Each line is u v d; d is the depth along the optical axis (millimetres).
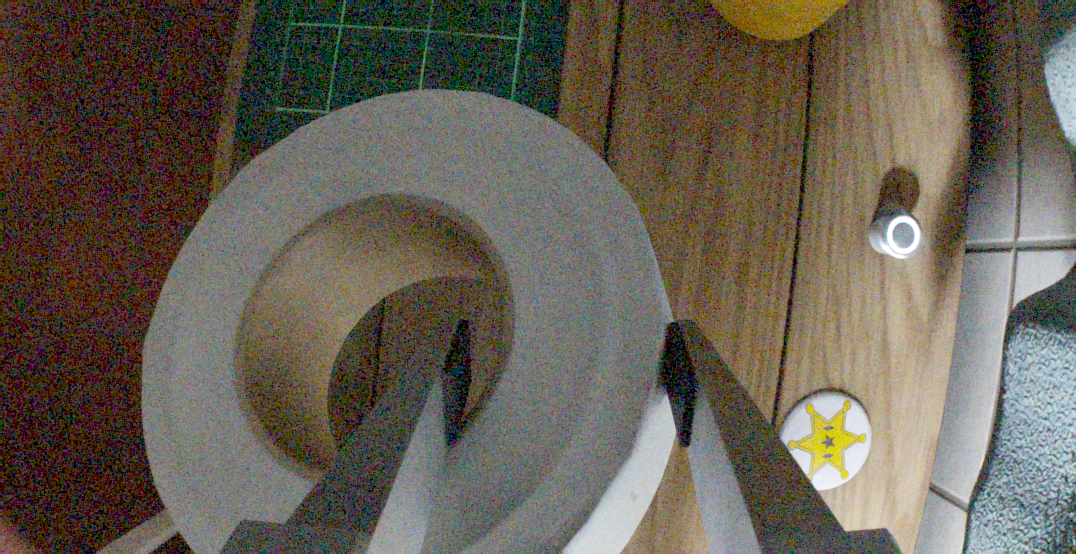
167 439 207
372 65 414
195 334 219
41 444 1314
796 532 105
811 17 362
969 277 422
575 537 169
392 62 413
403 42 413
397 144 226
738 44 411
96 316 1302
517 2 410
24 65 1293
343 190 225
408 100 231
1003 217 385
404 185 219
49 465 1315
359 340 421
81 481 1314
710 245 415
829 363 415
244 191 235
